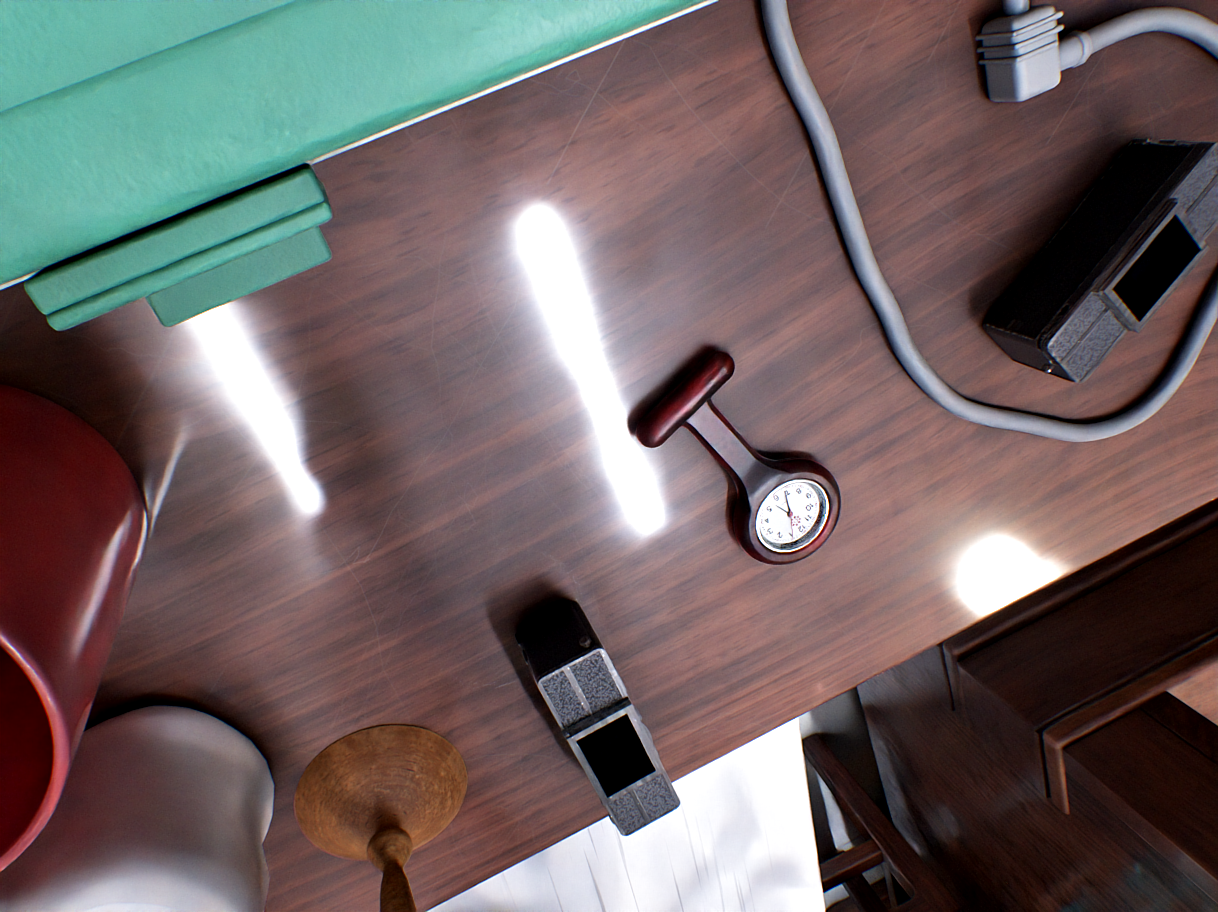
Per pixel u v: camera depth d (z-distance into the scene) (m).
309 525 0.262
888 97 0.266
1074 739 0.771
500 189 0.242
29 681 0.229
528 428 0.272
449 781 0.307
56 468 0.202
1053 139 0.289
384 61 0.105
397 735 0.297
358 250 0.237
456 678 0.299
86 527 0.198
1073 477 0.351
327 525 0.264
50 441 0.209
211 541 0.255
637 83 0.242
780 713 0.352
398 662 0.290
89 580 0.188
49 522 0.185
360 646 0.283
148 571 0.253
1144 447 0.357
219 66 0.101
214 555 0.257
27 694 0.223
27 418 0.211
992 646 0.889
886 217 0.282
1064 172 0.295
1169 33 0.287
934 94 0.270
